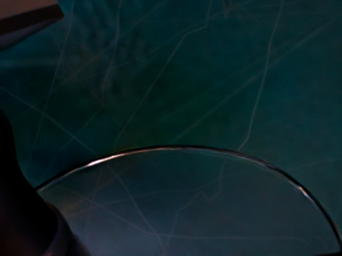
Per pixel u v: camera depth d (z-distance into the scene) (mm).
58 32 121
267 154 127
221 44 120
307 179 128
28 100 126
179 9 119
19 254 108
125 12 119
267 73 122
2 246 108
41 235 110
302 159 126
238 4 118
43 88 125
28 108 126
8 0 92
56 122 127
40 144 128
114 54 122
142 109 125
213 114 125
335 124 124
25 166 130
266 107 124
